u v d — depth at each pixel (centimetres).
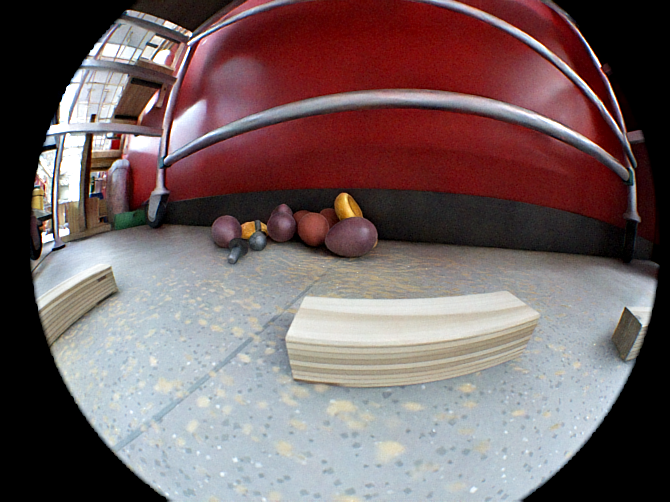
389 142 37.8
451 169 35.1
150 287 12.9
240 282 17.7
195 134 55.0
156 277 15.4
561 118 20.7
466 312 7.9
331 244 25.9
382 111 36.7
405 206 38.9
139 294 11.0
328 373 6.8
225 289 15.8
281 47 39.1
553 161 25.4
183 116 56.8
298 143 43.7
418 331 6.9
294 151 44.3
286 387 6.8
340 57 36.0
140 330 7.0
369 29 31.6
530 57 18.2
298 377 7.0
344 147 40.8
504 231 33.1
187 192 60.7
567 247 26.8
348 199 36.0
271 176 47.4
